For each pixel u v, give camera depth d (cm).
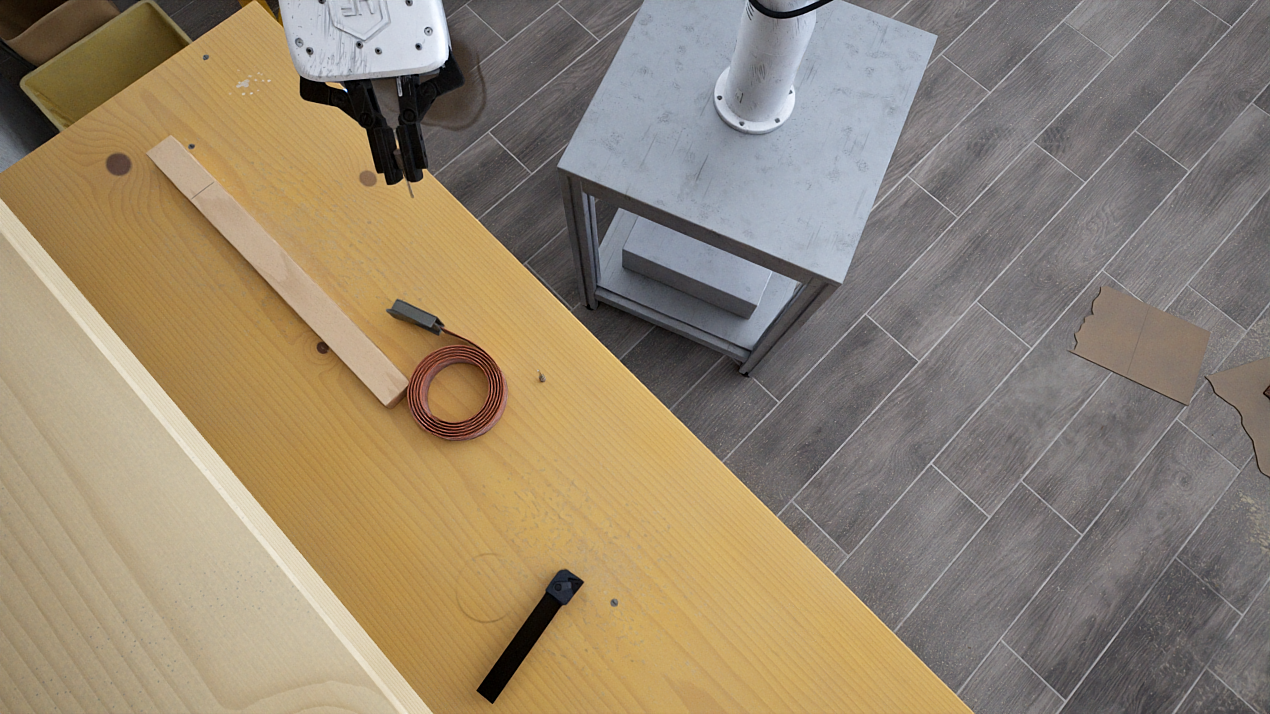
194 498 25.0
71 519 24.7
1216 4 188.8
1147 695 141.8
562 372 71.5
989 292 164.9
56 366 26.2
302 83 45.1
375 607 65.0
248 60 80.8
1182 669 143.3
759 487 151.3
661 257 138.6
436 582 65.7
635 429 70.0
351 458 68.7
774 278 148.7
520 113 175.4
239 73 80.3
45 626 23.7
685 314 146.1
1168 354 161.3
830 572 66.7
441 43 43.7
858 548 148.3
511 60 179.6
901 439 154.9
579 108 176.2
